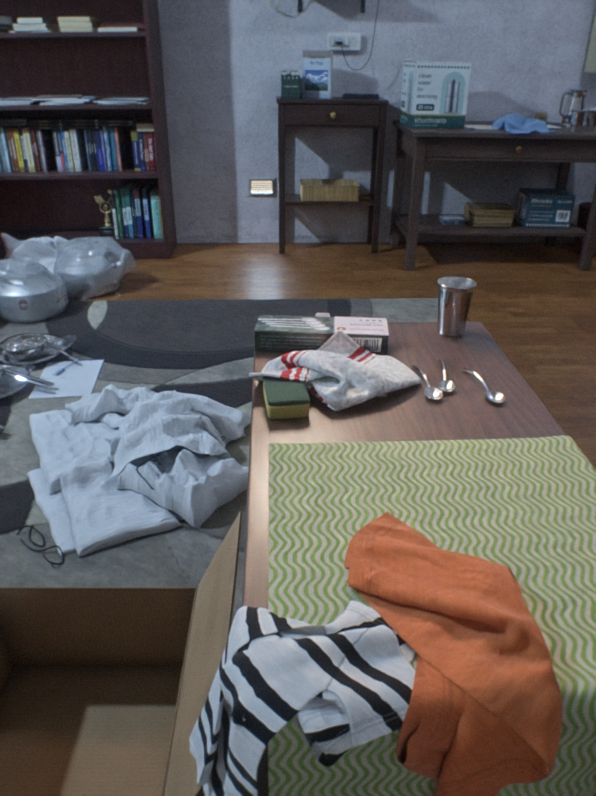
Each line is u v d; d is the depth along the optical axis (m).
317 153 3.725
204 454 1.798
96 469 1.705
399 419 0.990
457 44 3.476
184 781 0.746
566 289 3.251
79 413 1.954
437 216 3.776
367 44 3.458
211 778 0.658
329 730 0.540
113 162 3.490
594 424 2.068
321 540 0.743
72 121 3.364
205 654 0.894
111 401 1.961
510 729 0.544
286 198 3.699
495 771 0.549
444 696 0.556
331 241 3.983
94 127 3.379
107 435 1.881
